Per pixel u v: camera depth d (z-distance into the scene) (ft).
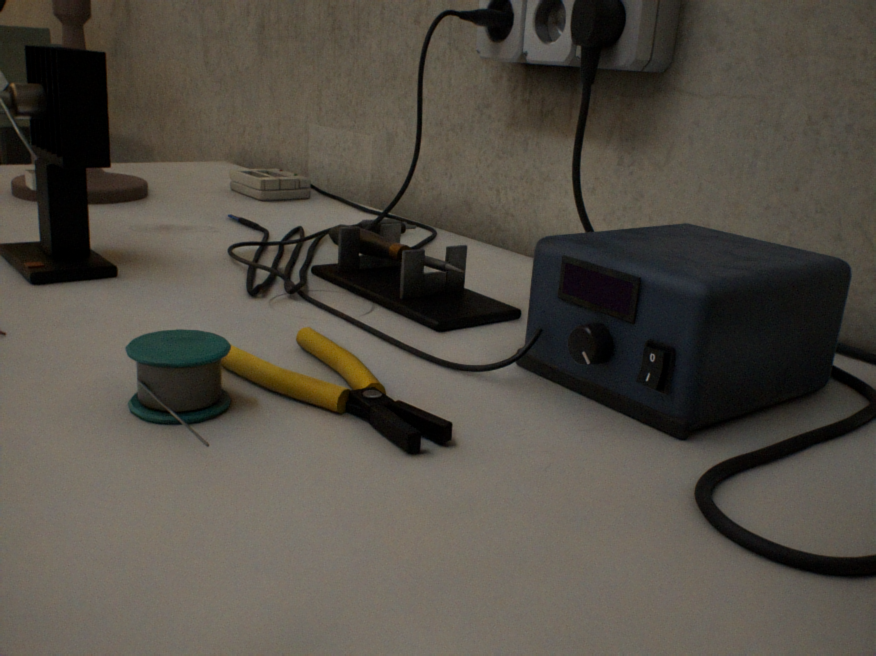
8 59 4.778
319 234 2.619
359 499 1.226
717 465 1.360
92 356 1.695
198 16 4.752
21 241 2.566
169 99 5.231
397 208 3.487
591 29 2.250
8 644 0.888
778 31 2.114
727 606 1.038
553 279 1.690
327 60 3.762
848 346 2.030
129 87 5.752
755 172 2.212
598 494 1.289
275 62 4.131
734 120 2.240
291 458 1.334
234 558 1.065
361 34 3.531
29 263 2.186
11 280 2.164
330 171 3.860
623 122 2.527
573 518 1.216
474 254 2.815
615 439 1.485
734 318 1.485
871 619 1.032
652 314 1.509
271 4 4.090
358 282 2.271
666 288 1.480
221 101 4.658
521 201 2.910
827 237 2.083
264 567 1.051
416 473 1.314
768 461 1.441
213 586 1.007
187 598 0.982
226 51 4.533
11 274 2.217
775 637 0.986
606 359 1.592
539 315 1.735
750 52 2.180
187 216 3.096
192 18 4.818
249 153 4.472
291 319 2.012
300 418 1.480
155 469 1.270
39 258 2.260
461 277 2.238
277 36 4.084
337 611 0.978
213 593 0.994
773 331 1.575
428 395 1.619
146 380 1.423
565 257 1.649
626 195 2.553
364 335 1.935
